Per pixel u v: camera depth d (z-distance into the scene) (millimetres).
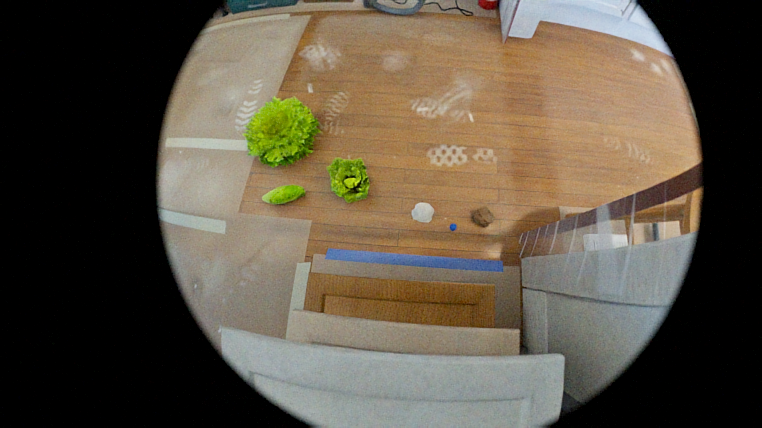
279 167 879
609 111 1018
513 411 266
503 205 854
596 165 921
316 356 278
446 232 815
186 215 797
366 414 260
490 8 1209
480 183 880
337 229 808
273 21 1169
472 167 901
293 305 717
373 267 769
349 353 284
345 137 930
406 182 873
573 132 970
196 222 790
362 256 778
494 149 930
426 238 807
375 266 770
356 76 1036
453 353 423
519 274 773
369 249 789
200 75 1040
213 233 783
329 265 766
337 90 1007
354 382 269
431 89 1020
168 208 801
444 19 1183
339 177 749
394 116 969
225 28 1166
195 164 871
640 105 1043
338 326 433
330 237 798
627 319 342
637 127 996
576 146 947
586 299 462
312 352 279
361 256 778
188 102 981
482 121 972
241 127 935
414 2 1227
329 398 266
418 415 262
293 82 1020
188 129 929
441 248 797
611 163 926
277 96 992
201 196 826
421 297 616
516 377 276
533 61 1100
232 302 707
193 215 799
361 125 950
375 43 1109
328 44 1104
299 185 857
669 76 1143
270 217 812
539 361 283
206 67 1058
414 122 961
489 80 1048
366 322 438
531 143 944
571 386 445
